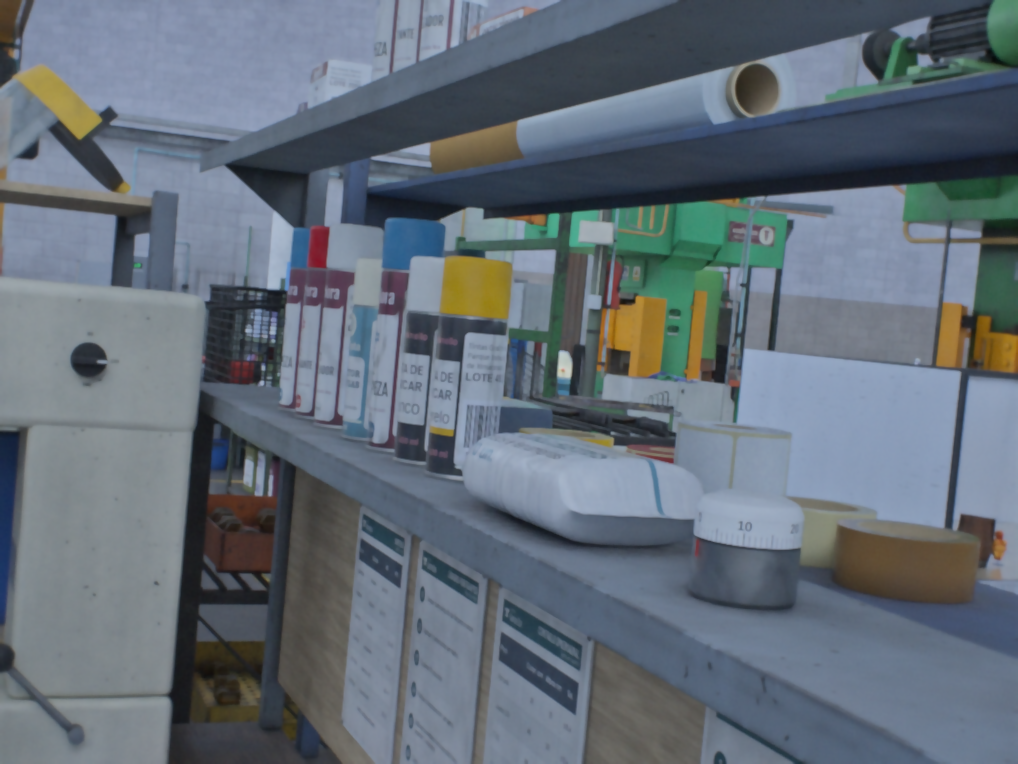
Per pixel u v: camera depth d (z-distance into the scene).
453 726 1.522
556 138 1.677
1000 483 6.339
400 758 1.696
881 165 1.353
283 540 2.286
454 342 1.251
